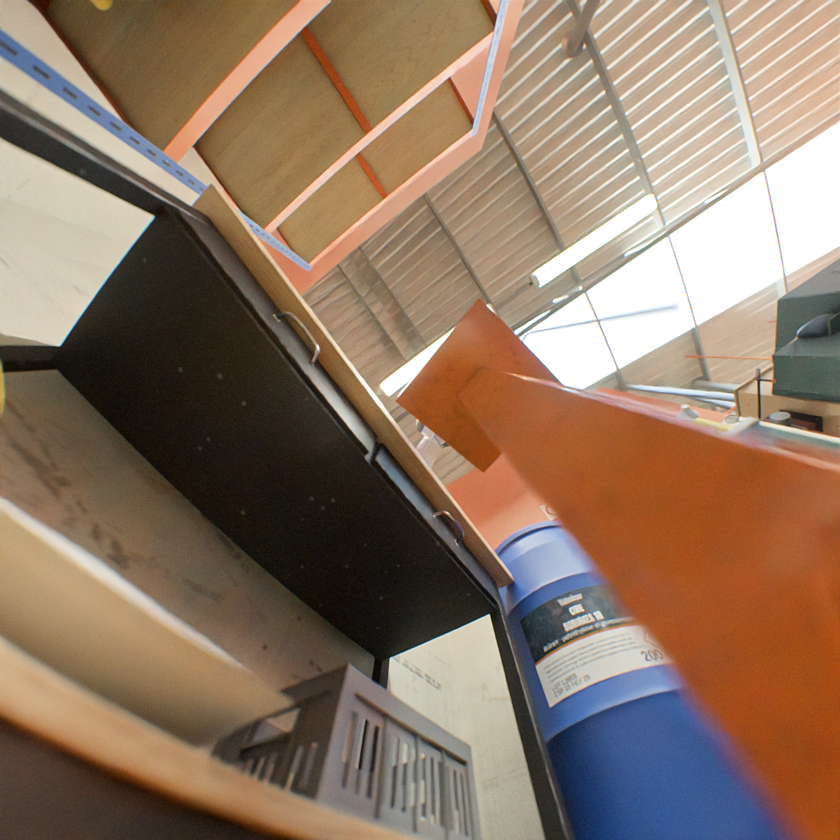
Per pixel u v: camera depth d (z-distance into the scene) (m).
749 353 4.711
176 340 0.487
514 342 0.620
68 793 0.087
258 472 0.590
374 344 5.712
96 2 0.340
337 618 0.763
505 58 1.323
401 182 1.221
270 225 0.914
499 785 0.845
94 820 0.088
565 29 3.250
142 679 0.161
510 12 1.081
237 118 0.810
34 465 0.447
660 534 0.107
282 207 0.914
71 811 0.085
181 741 0.178
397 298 5.458
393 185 1.225
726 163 3.590
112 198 0.809
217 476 0.593
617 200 4.088
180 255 0.437
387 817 0.274
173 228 0.421
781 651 0.061
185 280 0.451
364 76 0.782
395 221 4.816
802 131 3.234
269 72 0.768
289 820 0.134
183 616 0.534
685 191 3.854
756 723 0.057
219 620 0.591
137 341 0.485
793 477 0.080
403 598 0.734
